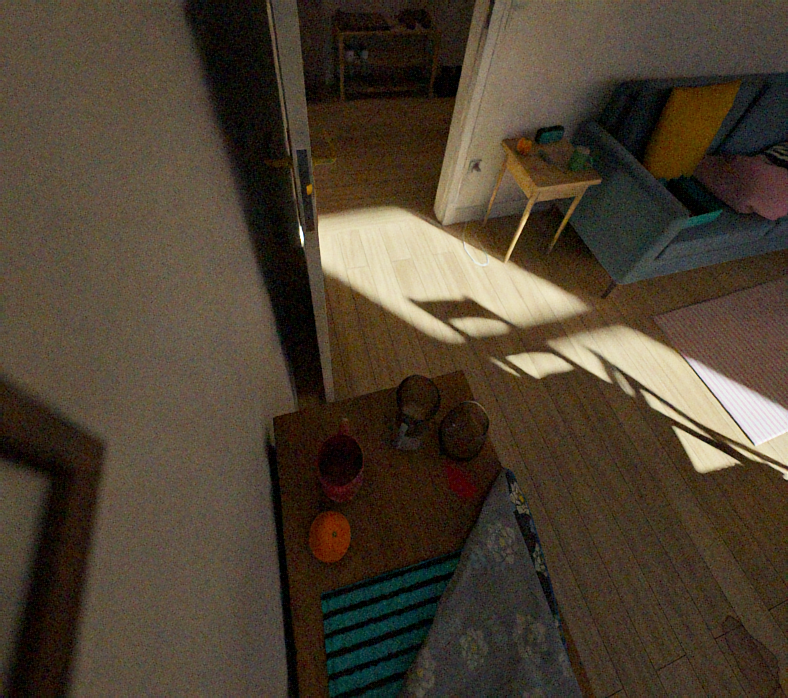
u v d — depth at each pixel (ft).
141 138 0.982
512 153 6.250
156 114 1.146
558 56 5.717
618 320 6.715
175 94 1.423
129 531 0.619
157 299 0.906
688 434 5.589
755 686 4.009
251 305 2.519
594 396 5.805
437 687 1.633
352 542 1.937
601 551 4.604
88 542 0.443
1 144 0.478
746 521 4.960
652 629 4.209
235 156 3.064
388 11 9.784
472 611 1.794
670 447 5.447
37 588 0.381
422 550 1.945
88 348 0.591
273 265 5.618
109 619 0.531
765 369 6.377
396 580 1.851
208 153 1.895
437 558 1.920
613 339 6.464
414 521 2.018
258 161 5.584
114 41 0.911
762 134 6.950
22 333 0.460
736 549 4.756
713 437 5.598
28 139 0.532
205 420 1.117
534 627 1.790
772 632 4.295
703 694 3.934
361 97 10.432
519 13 5.027
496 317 6.502
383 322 6.228
